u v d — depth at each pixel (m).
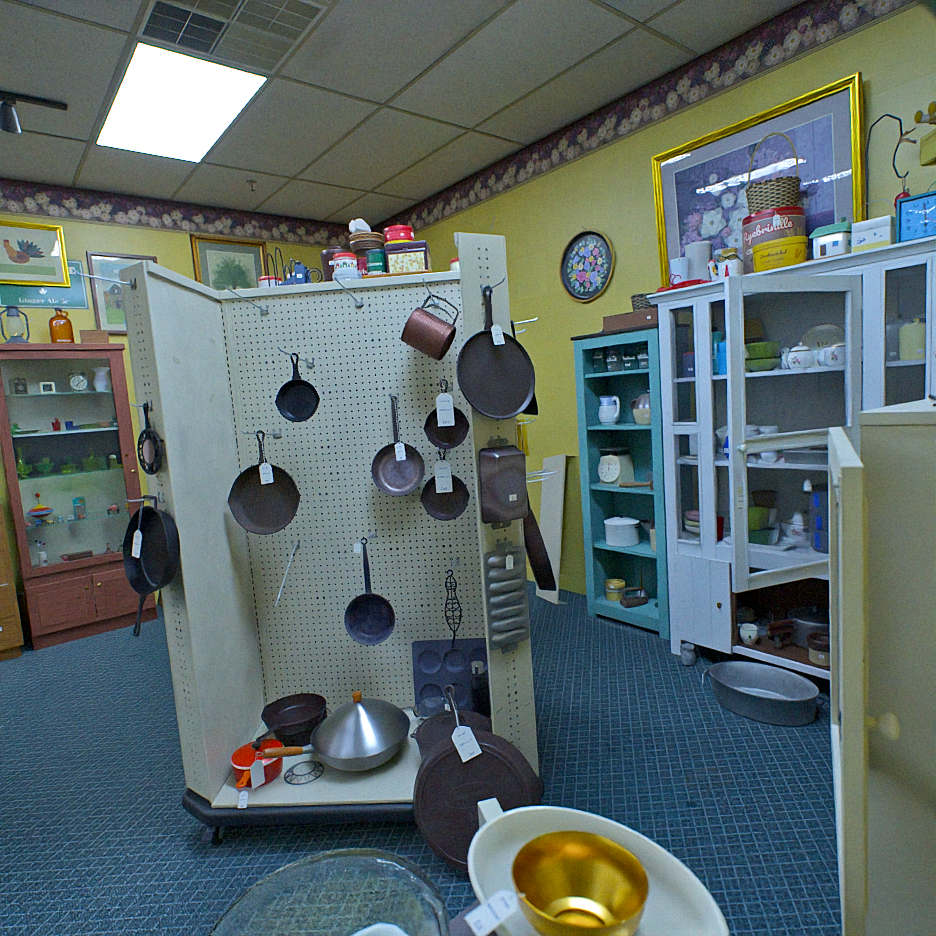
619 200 3.505
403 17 2.582
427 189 4.695
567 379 3.976
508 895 0.545
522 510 1.758
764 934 1.510
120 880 1.841
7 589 3.634
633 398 3.575
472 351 1.710
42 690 3.213
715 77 2.996
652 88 3.260
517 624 1.833
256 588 2.383
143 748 2.571
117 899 1.769
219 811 1.904
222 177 4.171
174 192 4.375
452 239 4.700
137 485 4.097
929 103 2.375
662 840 1.842
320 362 2.268
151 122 3.306
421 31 2.687
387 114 3.433
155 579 1.864
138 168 3.926
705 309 2.743
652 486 3.250
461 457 2.277
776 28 2.759
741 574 2.188
